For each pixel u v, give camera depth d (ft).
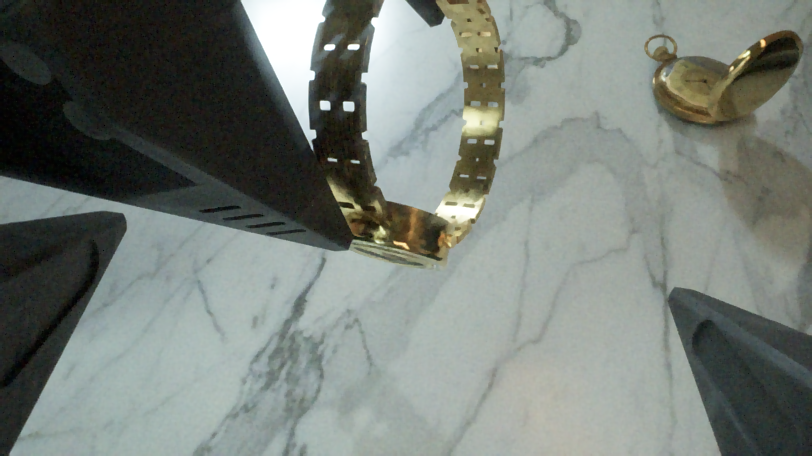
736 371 0.273
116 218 0.304
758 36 1.206
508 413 0.739
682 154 1.007
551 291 0.845
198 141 0.226
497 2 1.279
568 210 0.934
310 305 0.831
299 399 0.750
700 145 1.019
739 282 0.853
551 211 0.932
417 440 0.719
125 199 0.274
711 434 0.723
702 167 0.989
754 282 0.853
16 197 0.950
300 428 0.728
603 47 1.184
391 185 0.965
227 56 0.237
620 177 0.975
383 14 1.253
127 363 0.779
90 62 0.180
